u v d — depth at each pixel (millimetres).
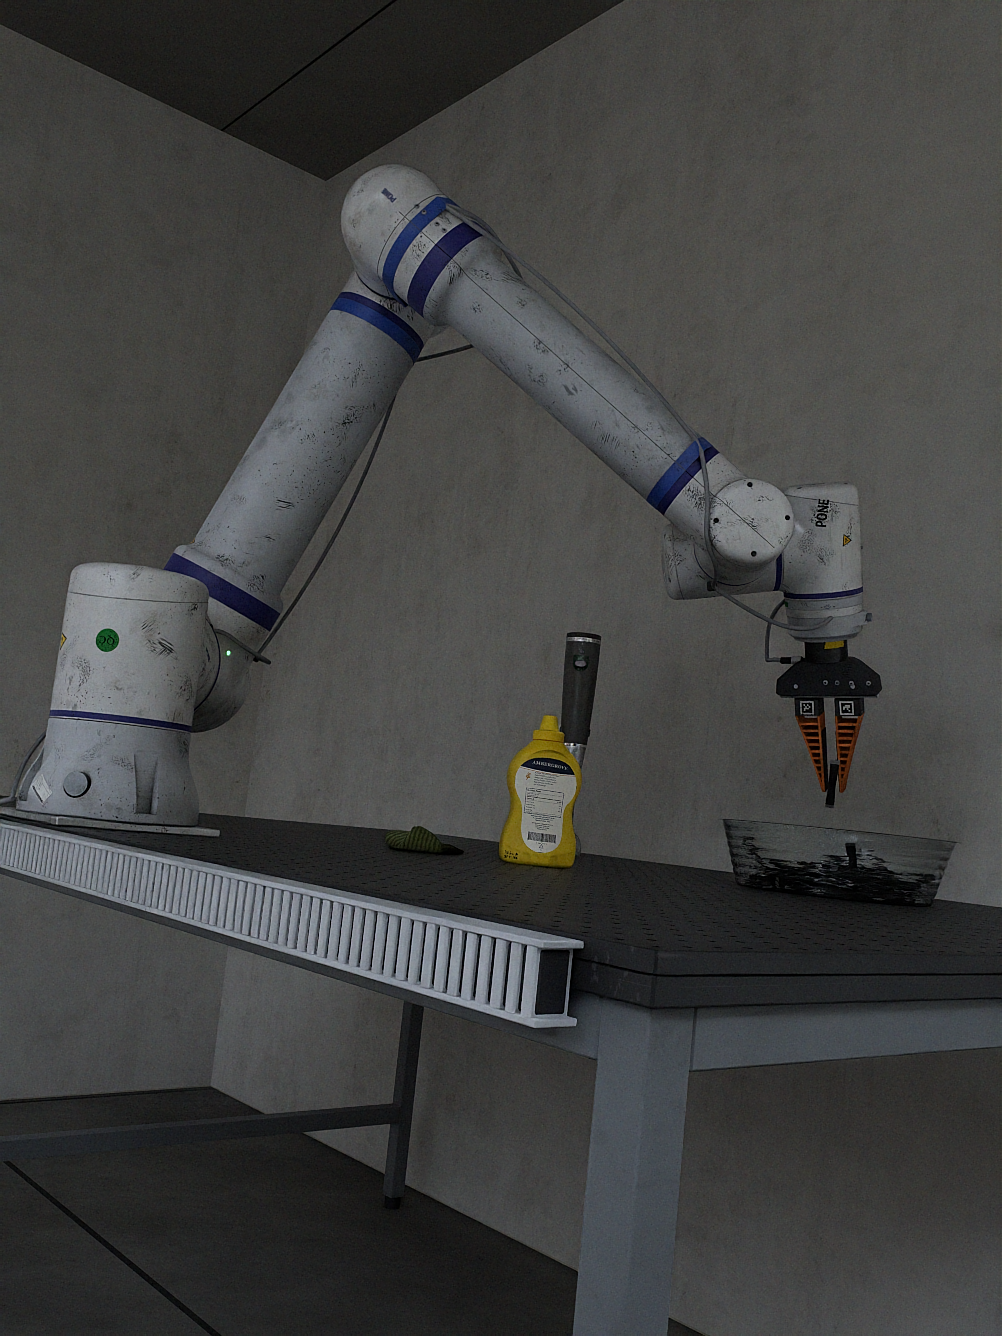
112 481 3528
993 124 2160
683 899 1112
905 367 2219
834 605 1546
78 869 1104
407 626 3276
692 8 2803
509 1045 2726
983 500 2062
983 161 2163
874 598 2193
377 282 1539
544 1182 2581
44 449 3404
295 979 3419
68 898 3416
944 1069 1959
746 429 2483
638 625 2627
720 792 2388
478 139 3382
